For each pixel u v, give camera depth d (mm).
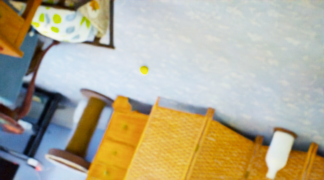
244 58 3130
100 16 2464
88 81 4714
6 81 2812
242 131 4396
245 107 3862
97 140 5173
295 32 2648
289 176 4016
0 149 5409
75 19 2387
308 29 2577
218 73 3476
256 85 3426
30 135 5885
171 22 3053
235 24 2798
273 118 3856
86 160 4772
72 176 5127
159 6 2928
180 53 3408
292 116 3685
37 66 3933
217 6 2697
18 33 2273
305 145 4136
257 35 2819
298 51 2813
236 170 4207
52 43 3984
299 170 3987
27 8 2311
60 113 5822
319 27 2525
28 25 2306
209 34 3014
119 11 3174
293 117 3695
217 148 4141
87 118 4943
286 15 2536
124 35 3476
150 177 4119
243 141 4244
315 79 3038
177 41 3258
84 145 4896
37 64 3938
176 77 3824
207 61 3366
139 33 3359
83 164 4756
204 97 3989
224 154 4161
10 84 2836
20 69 2875
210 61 3349
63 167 5198
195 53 3322
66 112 5799
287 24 2607
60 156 4734
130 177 4415
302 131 3880
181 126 4179
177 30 3119
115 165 4519
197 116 4151
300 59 2886
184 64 3549
